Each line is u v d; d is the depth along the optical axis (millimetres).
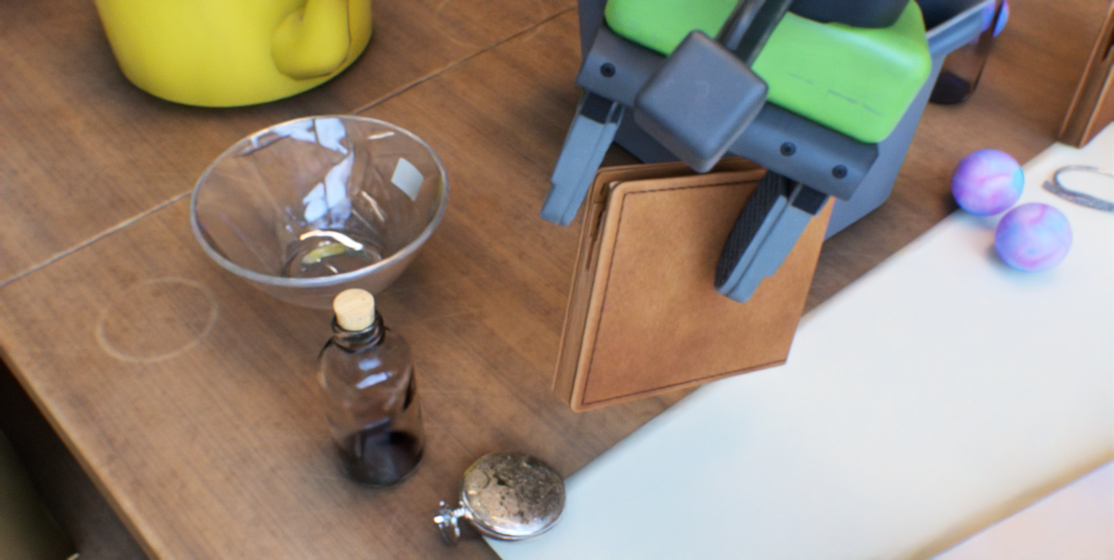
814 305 573
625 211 390
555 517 474
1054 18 755
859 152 350
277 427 522
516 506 472
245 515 489
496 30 750
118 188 641
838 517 486
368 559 474
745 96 262
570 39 742
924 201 628
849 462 505
